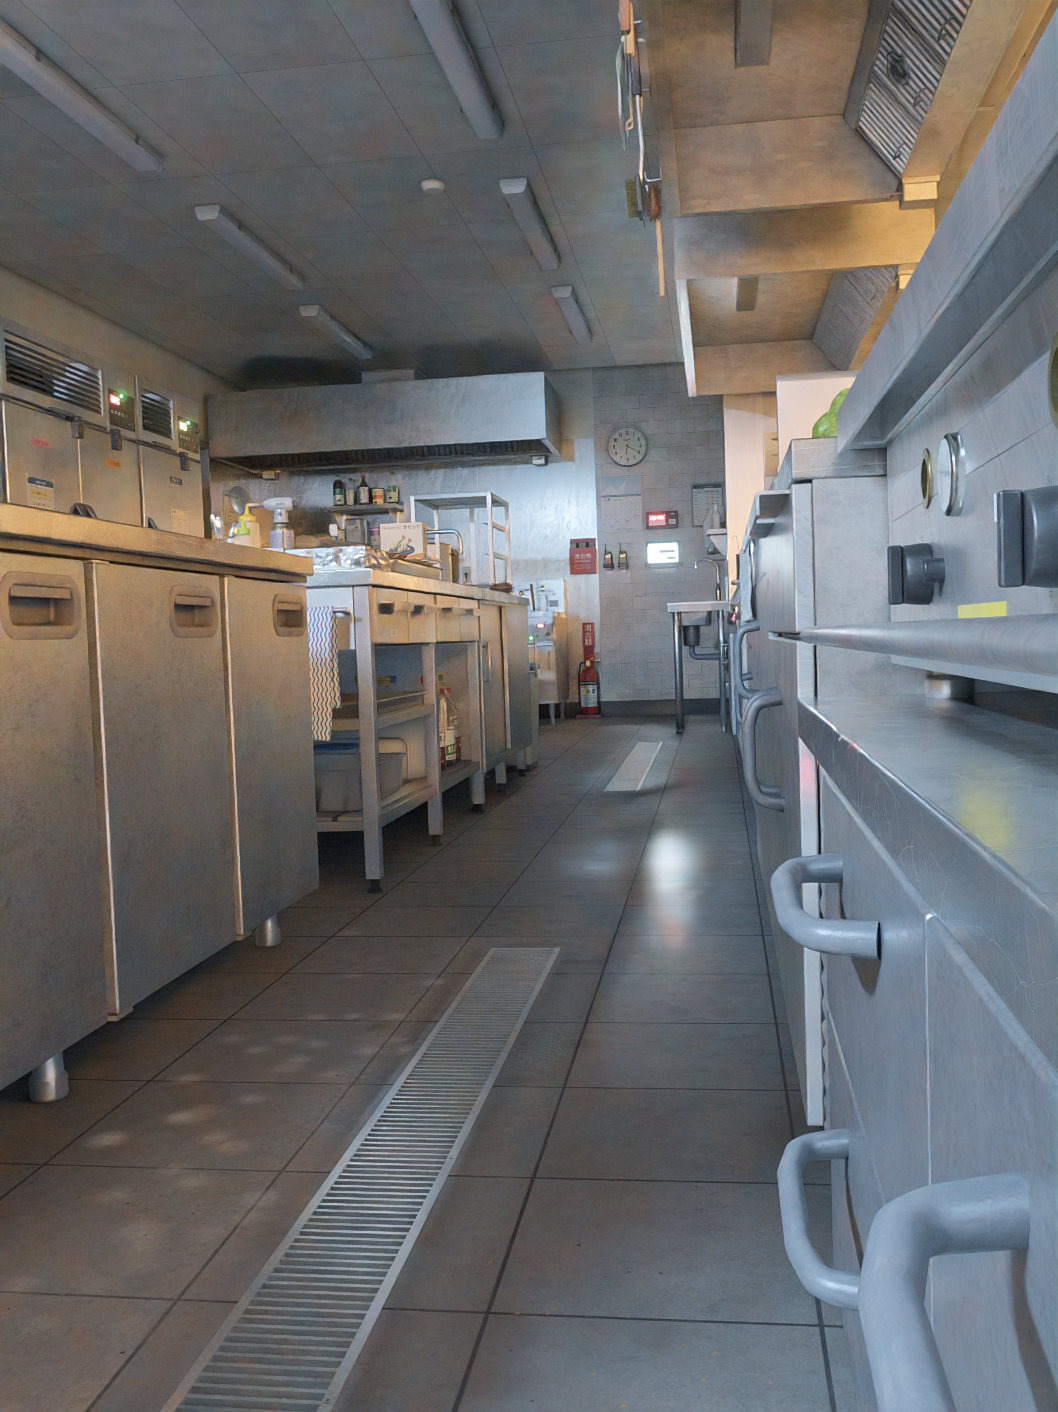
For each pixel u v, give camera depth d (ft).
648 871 11.110
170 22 13.562
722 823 13.733
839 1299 2.137
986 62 10.362
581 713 32.491
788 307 21.878
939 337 2.874
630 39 9.224
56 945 5.396
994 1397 1.252
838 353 23.302
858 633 2.316
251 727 7.725
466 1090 5.856
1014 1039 1.135
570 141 17.265
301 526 33.239
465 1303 3.968
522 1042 6.527
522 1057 6.293
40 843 5.293
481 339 28.528
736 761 20.198
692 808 14.987
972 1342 1.363
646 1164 4.966
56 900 5.407
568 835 13.283
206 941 6.962
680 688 26.221
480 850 12.533
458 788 17.856
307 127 16.476
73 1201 4.804
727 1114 5.452
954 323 2.693
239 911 7.497
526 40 14.282
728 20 11.502
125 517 19.974
